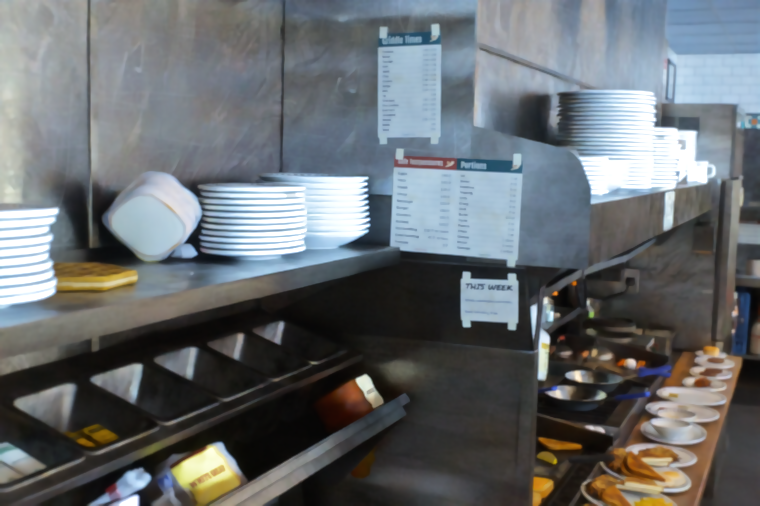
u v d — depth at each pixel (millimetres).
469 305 2025
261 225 1701
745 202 8573
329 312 2153
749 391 7773
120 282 1339
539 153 1971
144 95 1731
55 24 1516
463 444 2057
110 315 1191
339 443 1724
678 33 7282
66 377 1511
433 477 2090
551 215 1972
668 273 4770
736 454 6094
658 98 4564
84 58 1581
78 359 1595
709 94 8627
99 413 1481
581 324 4491
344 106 2131
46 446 1314
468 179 2032
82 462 1286
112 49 1643
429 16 2039
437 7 2031
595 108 2525
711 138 4641
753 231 8576
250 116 2066
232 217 1675
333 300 2147
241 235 1657
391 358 2105
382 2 2077
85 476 1266
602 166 2320
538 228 1985
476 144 2020
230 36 1975
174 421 1480
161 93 1776
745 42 7714
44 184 1516
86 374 1536
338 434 1738
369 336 2120
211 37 1913
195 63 1868
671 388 3859
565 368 3806
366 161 2122
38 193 1505
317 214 1884
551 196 1969
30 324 1067
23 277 1103
